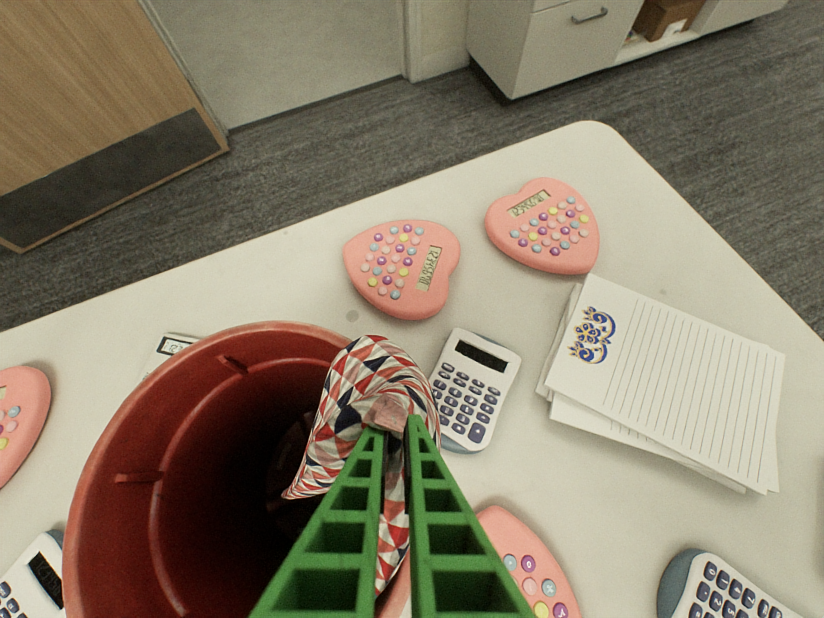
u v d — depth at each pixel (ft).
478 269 1.231
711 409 0.937
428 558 0.196
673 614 0.794
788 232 3.993
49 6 2.984
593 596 0.841
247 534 0.805
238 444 0.840
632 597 0.837
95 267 4.220
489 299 1.181
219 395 0.706
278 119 5.178
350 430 0.331
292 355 0.707
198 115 4.323
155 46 3.598
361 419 0.321
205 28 6.300
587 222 1.230
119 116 3.861
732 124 4.736
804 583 0.831
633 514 0.907
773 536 0.873
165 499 0.635
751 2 4.955
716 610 0.785
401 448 0.322
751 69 5.190
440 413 0.998
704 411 0.936
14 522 0.962
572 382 0.983
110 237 4.401
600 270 1.208
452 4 4.668
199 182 4.723
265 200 4.537
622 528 0.896
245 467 0.881
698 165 4.462
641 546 0.878
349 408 0.341
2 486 0.995
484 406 0.994
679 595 0.810
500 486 0.948
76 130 3.728
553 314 1.148
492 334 1.129
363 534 0.222
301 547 0.198
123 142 4.065
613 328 1.043
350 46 5.861
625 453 0.968
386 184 4.557
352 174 4.656
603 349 1.018
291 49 5.903
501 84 4.777
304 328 0.605
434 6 4.599
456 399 1.012
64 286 4.127
